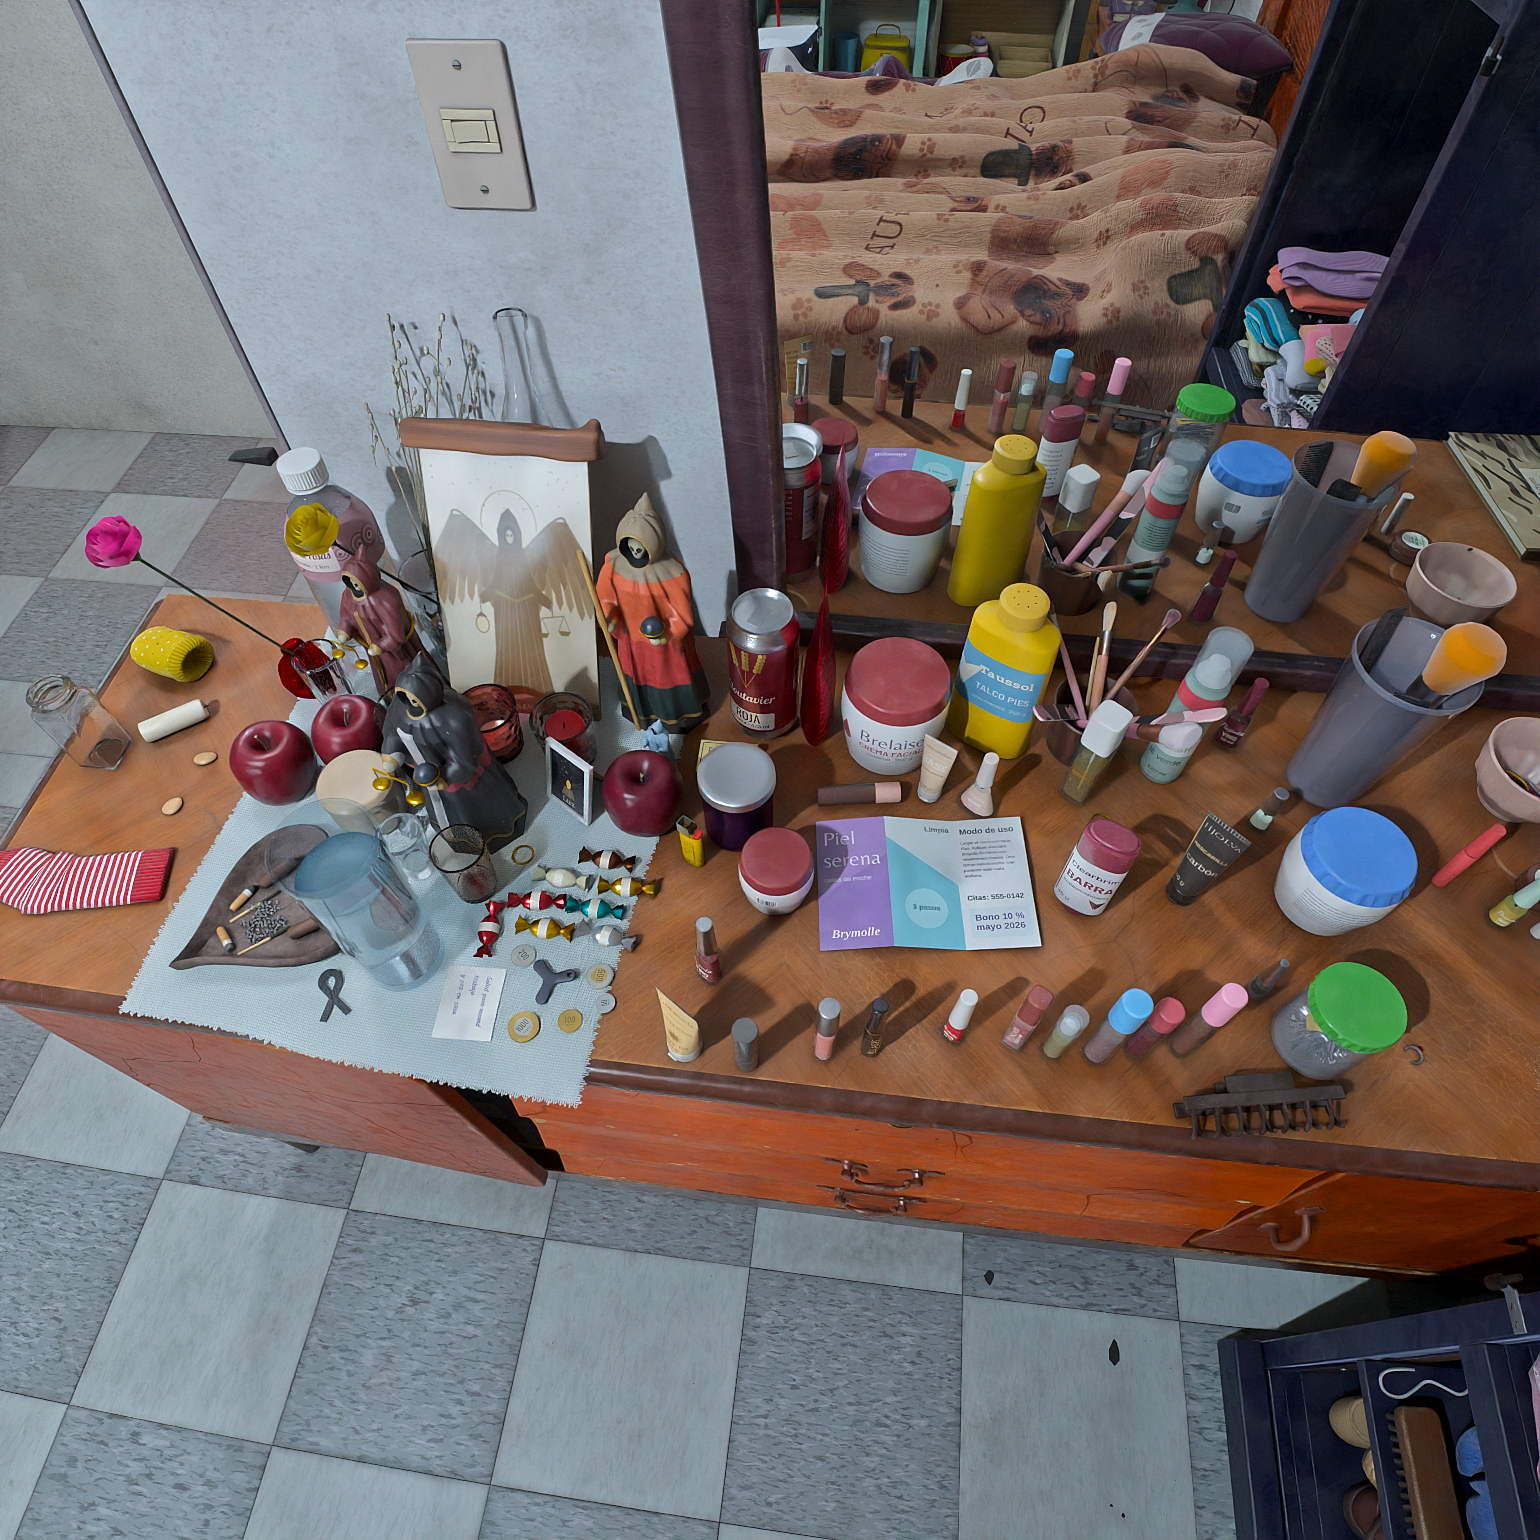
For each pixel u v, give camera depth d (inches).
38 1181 55.83
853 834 34.97
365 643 35.38
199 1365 50.44
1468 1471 36.76
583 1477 47.60
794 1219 54.46
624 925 33.32
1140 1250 46.15
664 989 31.98
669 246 29.26
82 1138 57.26
